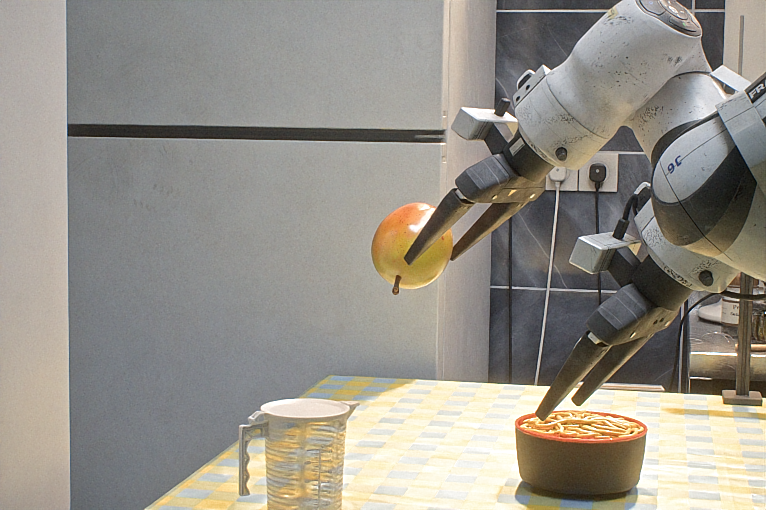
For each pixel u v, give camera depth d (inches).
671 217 39.05
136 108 95.90
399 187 92.31
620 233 47.11
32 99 55.35
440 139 93.99
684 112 49.71
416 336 93.03
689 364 93.11
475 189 51.05
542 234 117.71
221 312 95.94
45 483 57.73
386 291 93.19
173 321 96.79
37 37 55.58
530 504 61.24
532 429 63.20
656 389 96.78
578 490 61.67
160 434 97.82
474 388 87.62
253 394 95.99
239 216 94.98
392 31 91.42
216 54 94.25
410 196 92.21
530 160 51.88
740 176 37.70
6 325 53.88
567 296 117.74
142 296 97.13
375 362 93.83
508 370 119.47
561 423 63.35
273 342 95.30
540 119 50.62
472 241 56.35
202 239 95.74
